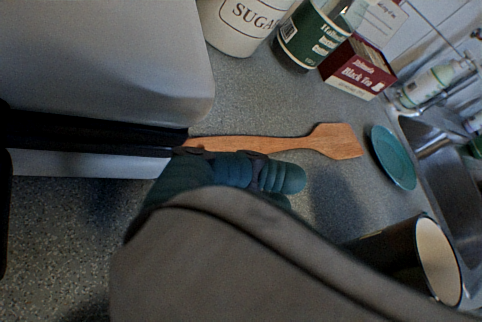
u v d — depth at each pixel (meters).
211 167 0.093
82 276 0.162
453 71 0.559
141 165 0.174
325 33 0.350
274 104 0.351
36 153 0.140
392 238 0.218
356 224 0.330
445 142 0.793
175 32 0.132
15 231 0.152
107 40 0.108
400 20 0.467
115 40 0.110
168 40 0.127
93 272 0.166
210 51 0.330
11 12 0.089
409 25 0.536
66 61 0.097
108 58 0.106
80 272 0.162
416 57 0.648
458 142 0.850
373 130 0.452
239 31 0.313
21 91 0.095
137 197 0.203
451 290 0.217
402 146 0.491
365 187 0.379
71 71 0.099
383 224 0.363
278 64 0.404
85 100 0.108
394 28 0.478
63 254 0.161
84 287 0.159
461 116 1.089
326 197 0.322
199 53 0.136
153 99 0.120
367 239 0.245
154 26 0.126
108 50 0.106
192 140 0.243
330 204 0.320
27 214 0.160
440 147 0.806
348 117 0.448
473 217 0.726
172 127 0.143
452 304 0.199
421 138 0.785
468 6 0.506
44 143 0.134
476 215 0.720
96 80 0.104
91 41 0.103
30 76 0.093
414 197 0.454
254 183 0.109
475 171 0.825
